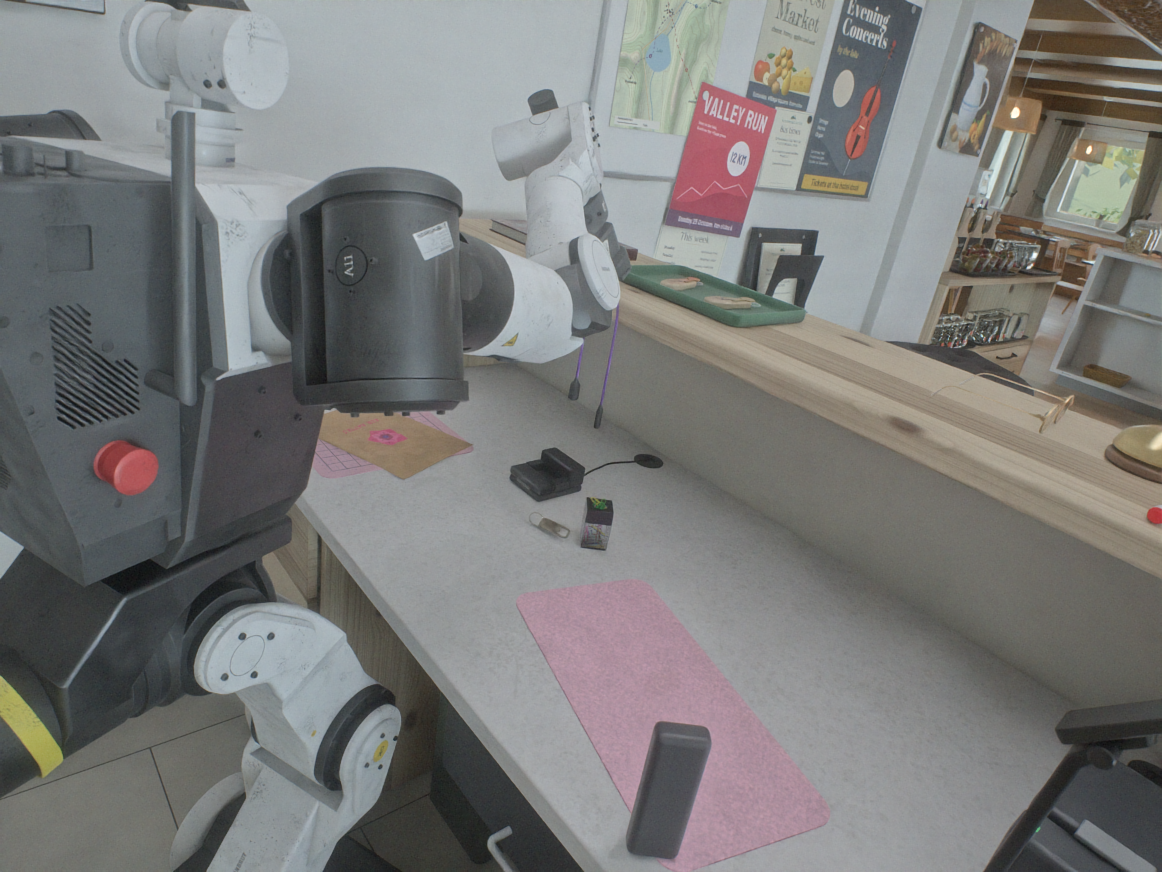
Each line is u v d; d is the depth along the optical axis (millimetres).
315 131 1419
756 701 905
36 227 403
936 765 850
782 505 1322
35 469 461
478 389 1696
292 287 508
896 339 3171
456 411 1565
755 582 1145
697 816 737
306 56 1354
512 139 879
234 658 678
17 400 424
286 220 520
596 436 1558
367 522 1133
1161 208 9668
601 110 1794
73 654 560
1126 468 821
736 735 845
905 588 1161
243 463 581
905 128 2652
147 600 596
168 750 1568
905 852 735
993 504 1039
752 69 2045
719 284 1370
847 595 1150
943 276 3232
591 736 812
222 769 1548
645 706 866
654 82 1855
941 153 2781
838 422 924
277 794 981
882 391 957
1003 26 2692
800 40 2115
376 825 1489
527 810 780
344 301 461
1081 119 10221
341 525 1115
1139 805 668
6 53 1091
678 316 1151
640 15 1748
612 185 1927
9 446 465
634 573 1118
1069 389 5585
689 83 1927
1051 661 1006
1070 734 470
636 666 926
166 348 502
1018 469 778
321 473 1241
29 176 409
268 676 731
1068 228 10557
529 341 623
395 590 995
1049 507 749
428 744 1586
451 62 1528
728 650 986
